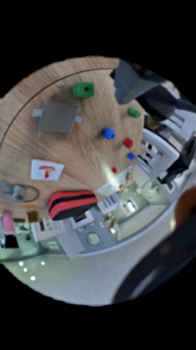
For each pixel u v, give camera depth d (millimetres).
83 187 326
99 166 254
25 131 59
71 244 1898
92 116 101
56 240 2646
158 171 408
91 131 130
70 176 219
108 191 617
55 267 1027
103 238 2079
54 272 686
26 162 101
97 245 2034
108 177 374
